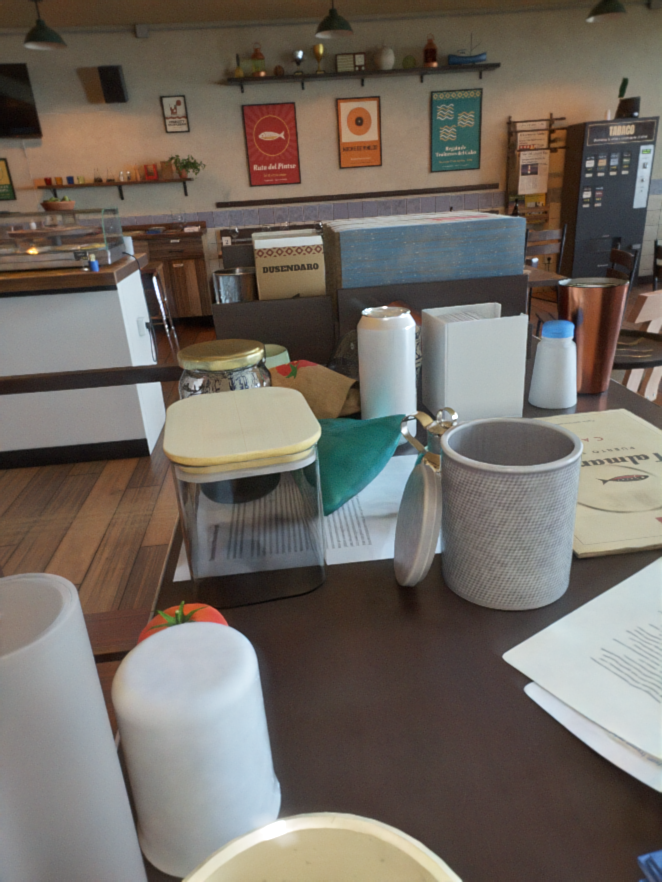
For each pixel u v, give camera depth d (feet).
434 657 1.409
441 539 1.635
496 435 1.690
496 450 1.707
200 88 19.580
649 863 0.911
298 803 1.102
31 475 10.527
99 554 8.084
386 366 2.364
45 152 19.825
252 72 19.557
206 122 19.935
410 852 0.630
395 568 1.691
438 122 20.561
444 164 21.049
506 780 1.119
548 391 2.783
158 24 18.882
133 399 10.600
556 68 20.357
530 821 1.049
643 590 1.583
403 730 1.230
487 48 19.952
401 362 2.369
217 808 0.961
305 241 3.224
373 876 0.673
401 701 1.297
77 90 19.299
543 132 20.697
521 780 1.118
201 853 0.984
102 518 8.977
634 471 2.149
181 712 0.895
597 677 1.323
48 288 9.414
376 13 19.259
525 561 1.480
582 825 1.039
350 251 3.277
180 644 1.017
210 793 0.947
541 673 1.342
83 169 20.095
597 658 1.374
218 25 19.031
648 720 1.213
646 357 5.859
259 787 1.017
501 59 20.103
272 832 0.657
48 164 19.954
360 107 20.175
